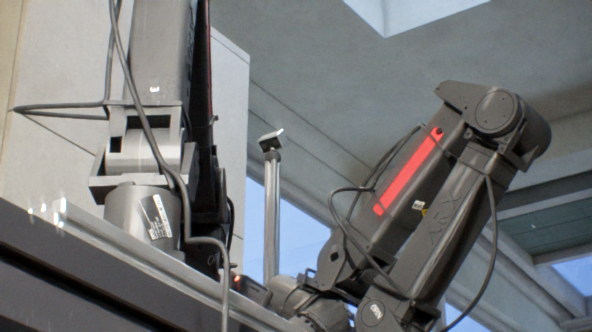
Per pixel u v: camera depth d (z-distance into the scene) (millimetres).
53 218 787
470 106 1319
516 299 5889
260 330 957
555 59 4060
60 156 2490
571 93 4259
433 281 1296
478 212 1303
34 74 2492
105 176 933
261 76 4175
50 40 2566
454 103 1335
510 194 5337
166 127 988
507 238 5673
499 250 5746
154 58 1015
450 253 1298
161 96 990
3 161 2357
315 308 1359
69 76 2586
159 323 834
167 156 951
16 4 2562
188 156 954
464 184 1302
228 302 848
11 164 2361
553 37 3940
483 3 3771
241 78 3186
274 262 1888
